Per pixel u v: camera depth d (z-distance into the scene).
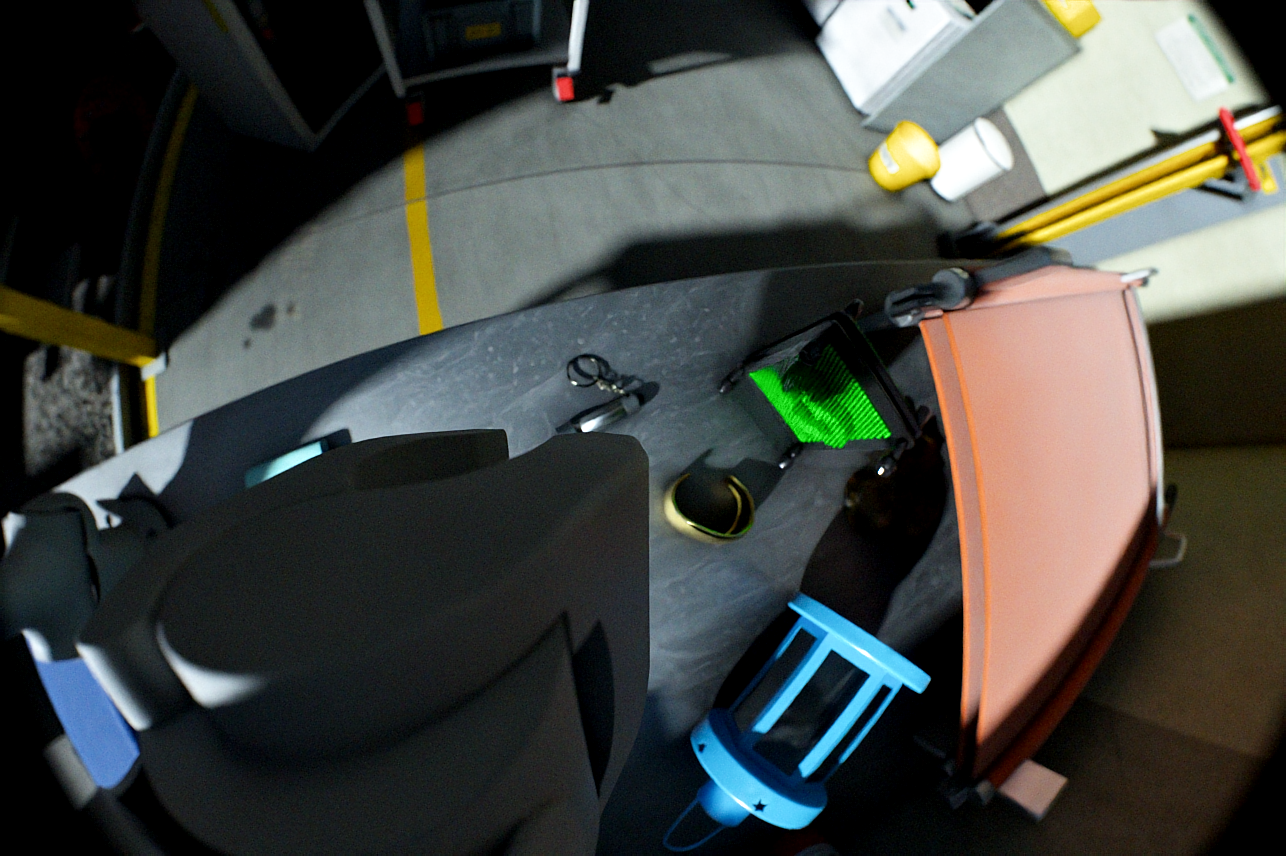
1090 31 0.543
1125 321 0.413
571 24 1.014
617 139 1.036
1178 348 0.750
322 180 0.799
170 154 0.594
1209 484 0.541
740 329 0.325
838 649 0.238
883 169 1.241
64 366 0.684
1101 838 0.153
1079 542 0.307
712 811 0.224
